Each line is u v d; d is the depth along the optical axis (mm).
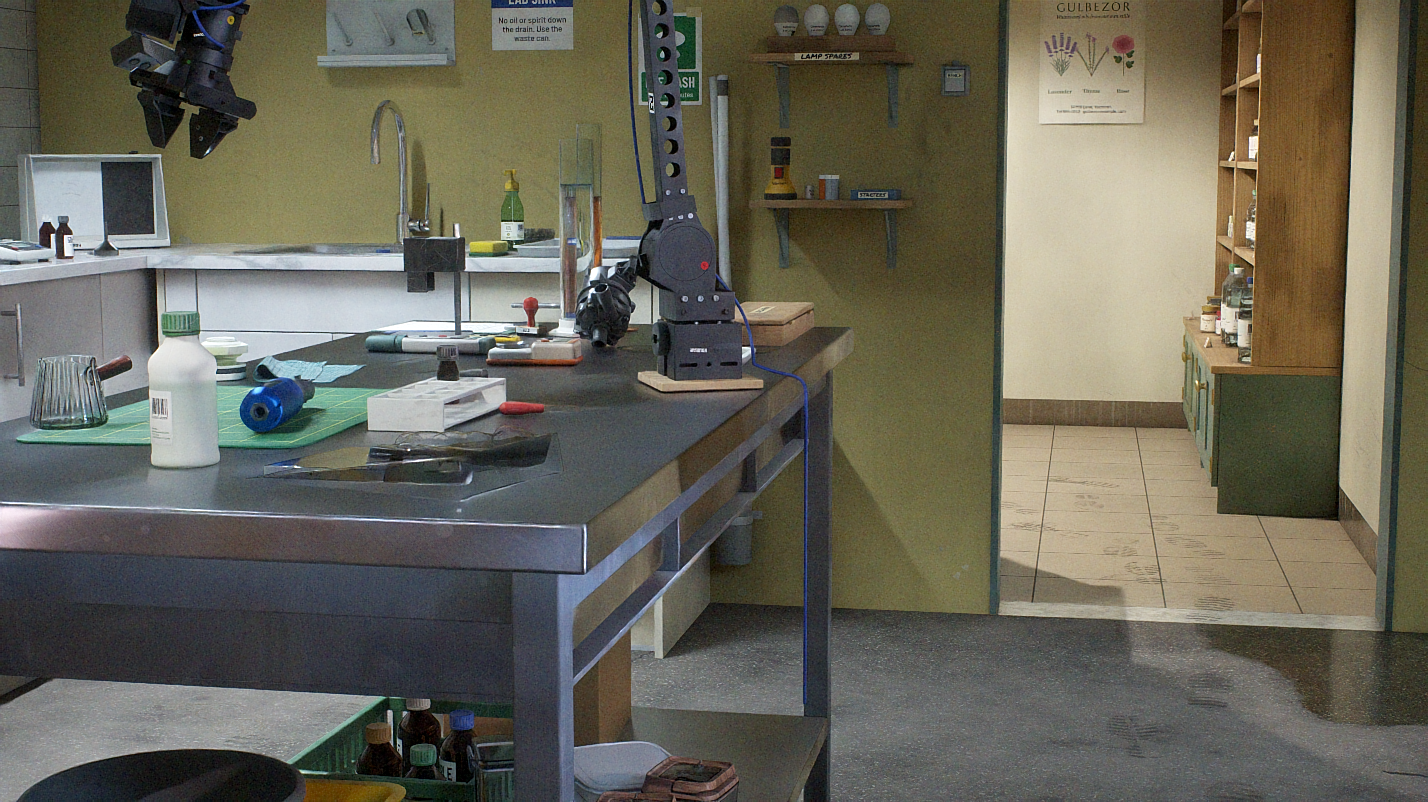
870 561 4786
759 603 4853
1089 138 7873
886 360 4718
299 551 1500
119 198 4740
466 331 2960
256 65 4934
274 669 1650
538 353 2545
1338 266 5908
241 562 1552
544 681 1507
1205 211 7820
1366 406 5405
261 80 4936
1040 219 7949
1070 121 7868
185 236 5027
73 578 1583
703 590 4782
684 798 2350
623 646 3045
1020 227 7969
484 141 4843
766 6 4669
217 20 2102
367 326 4369
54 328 4095
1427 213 4438
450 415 2009
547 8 4770
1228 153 7697
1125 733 3767
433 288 2856
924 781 3481
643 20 2261
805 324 3009
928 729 3796
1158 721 3846
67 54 5029
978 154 4616
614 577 1848
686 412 2083
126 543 1528
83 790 1924
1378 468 5160
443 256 2808
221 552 1513
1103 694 4039
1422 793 3408
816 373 2684
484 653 1612
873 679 4158
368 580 1533
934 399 4707
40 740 3728
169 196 5022
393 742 2792
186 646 1663
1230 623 4647
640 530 1793
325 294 4379
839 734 3764
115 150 5035
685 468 1812
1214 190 7804
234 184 4984
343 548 1493
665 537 2071
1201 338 6891
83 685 4116
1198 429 6887
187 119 4987
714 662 4299
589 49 4764
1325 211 5896
